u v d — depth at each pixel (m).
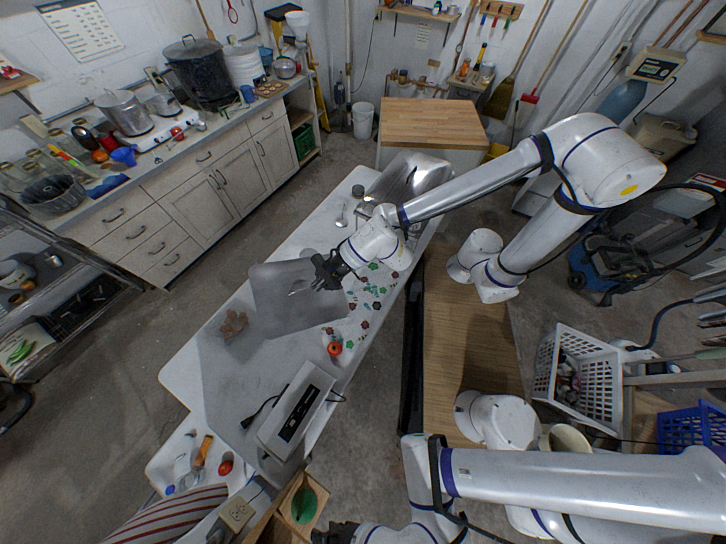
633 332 1.842
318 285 0.776
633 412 1.366
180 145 1.578
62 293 1.809
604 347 1.534
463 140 1.571
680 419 1.233
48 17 1.222
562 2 1.833
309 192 2.644
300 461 0.835
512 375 1.056
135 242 1.580
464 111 1.768
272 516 0.507
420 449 0.525
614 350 1.511
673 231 1.978
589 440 1.485
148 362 1.714
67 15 1.267
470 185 0.682
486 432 0.774
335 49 2.980
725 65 1.664
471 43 2.284
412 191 1.106
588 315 1.913
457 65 2.466
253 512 0.611
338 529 0.582
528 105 2.341
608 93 2.060
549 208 0.650
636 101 1.785
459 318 1.191
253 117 1.900
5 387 1.623
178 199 1.699
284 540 0.489
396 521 1.295
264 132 2.056
